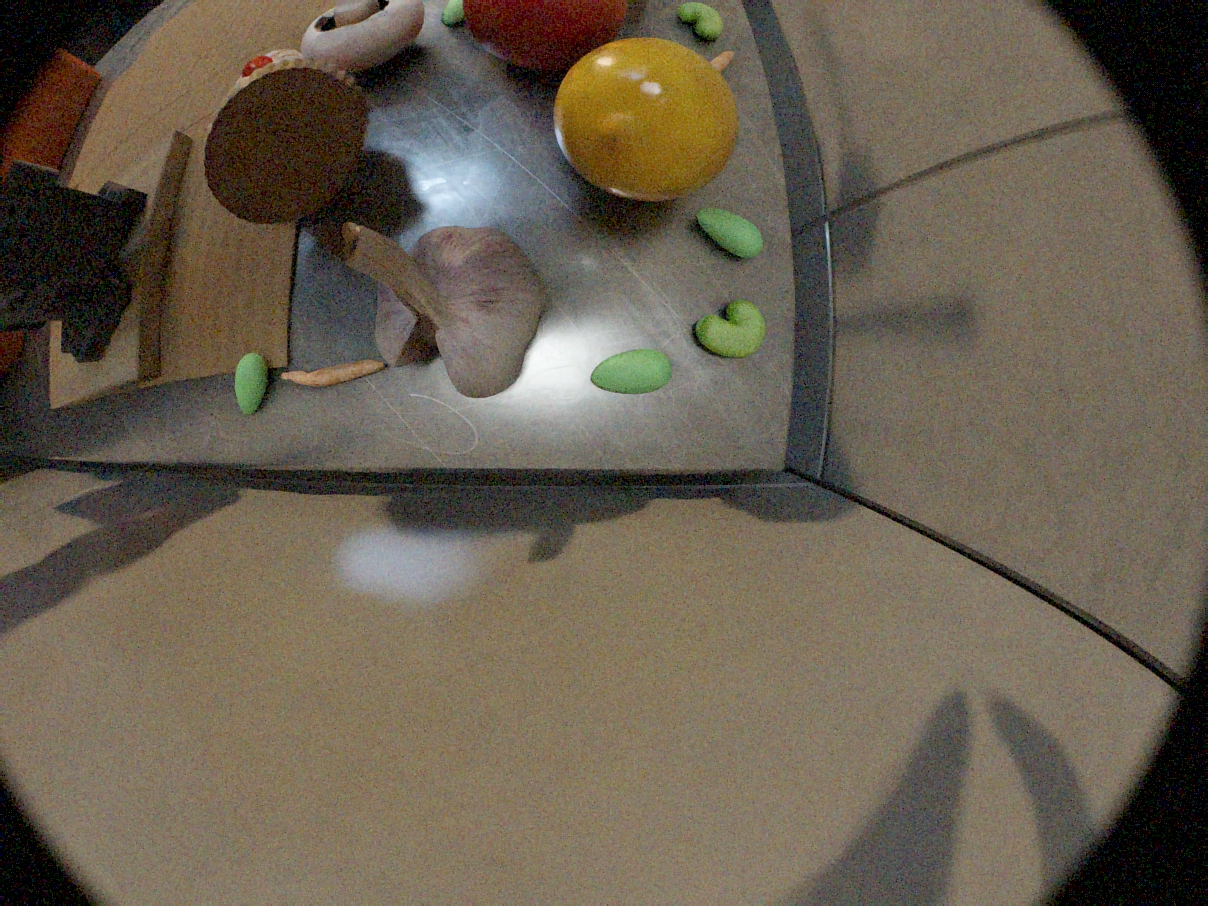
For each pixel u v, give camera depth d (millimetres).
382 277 74
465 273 94
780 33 119
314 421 135
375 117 108
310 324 127
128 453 125
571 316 136
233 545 88
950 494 95
